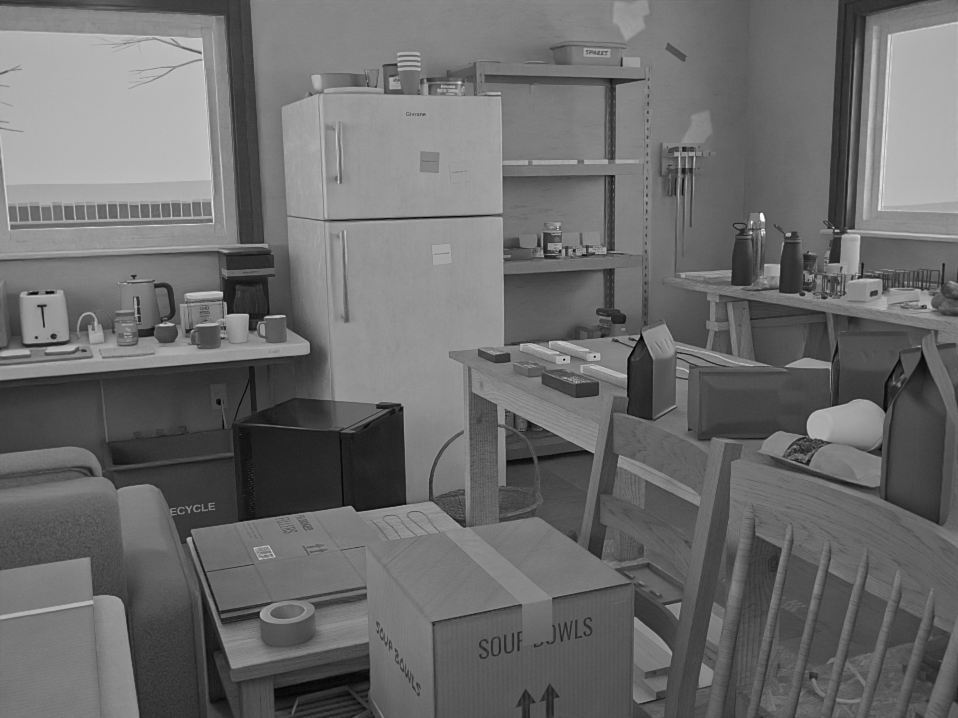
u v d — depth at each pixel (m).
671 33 4.929
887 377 1.650
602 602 1.450
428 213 3.726
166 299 4.193
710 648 2.399
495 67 4.218
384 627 1.573
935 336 4.160
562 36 4.703
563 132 4.787
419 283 3.758
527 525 1.715
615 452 1.773
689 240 5.171
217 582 2.183
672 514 3.902
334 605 2.111
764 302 4.373
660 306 5.168
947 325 3.127
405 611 1.453
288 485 3.264
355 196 3.606
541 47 4.670
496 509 2.797
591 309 5.009
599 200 4.925
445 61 4.499
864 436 1.630
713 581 1.479
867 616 2.976
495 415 2.746
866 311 3.443
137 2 3.952
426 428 3.868
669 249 5.132
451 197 3.751
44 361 3.334
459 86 3.857
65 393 4.098
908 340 1.803
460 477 3.961
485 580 1.482
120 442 3.834
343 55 4.315
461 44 4.515
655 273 5.123
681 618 1.503
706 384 1.742
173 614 1.786
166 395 4.259
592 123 4.840
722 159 5.168
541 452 4.618
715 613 2.631
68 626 1.189
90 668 1.085
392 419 3.419
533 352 2.645
